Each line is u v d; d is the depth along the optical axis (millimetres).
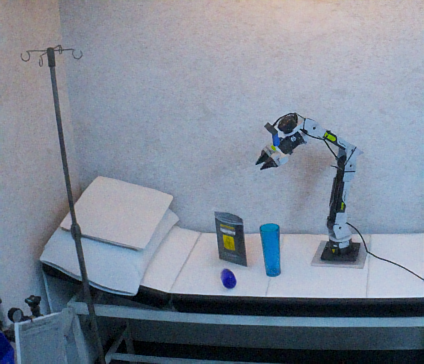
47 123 2951
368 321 2710
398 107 3115
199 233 3237
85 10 3087
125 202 3021
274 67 3102
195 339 3414
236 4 3053
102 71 3142
